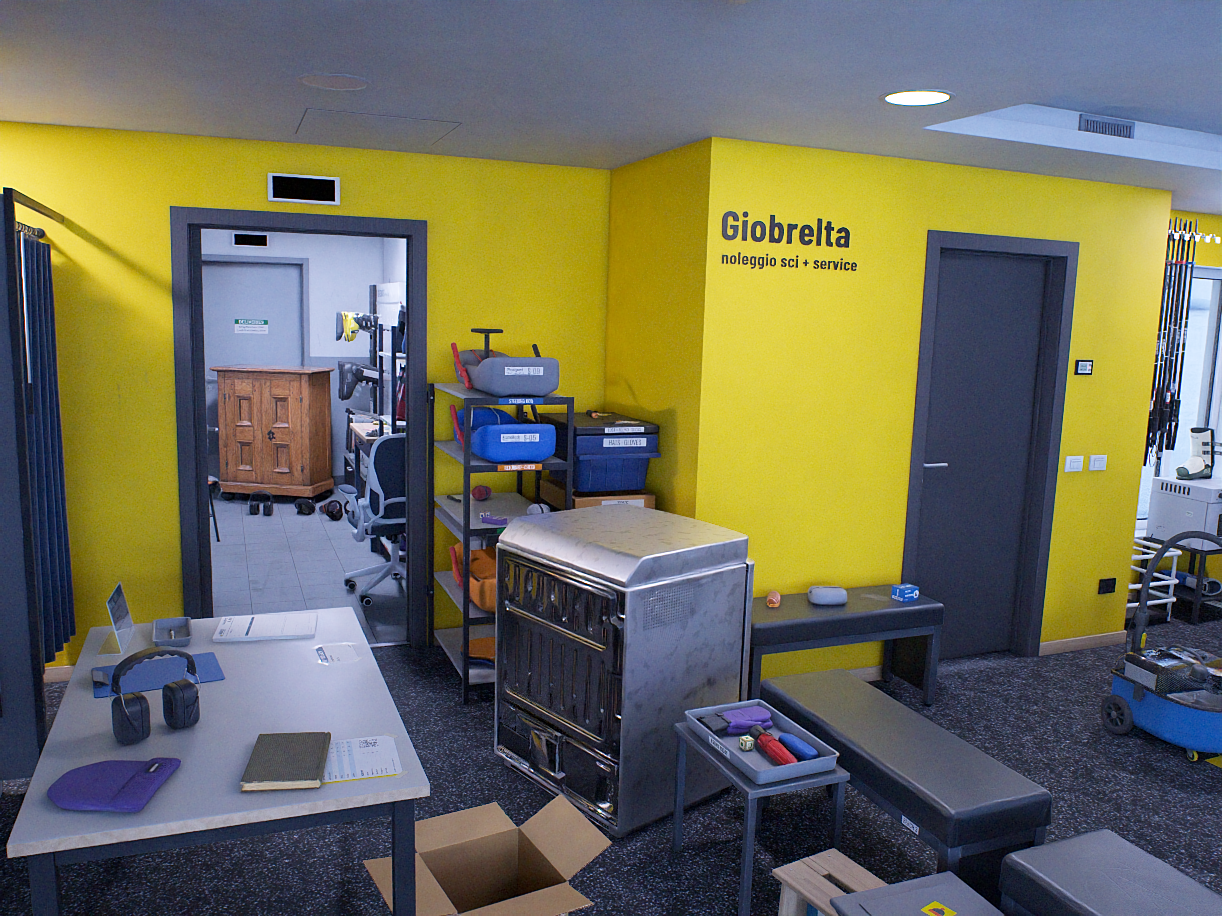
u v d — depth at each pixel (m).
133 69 3.028
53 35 2.640
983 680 4.729
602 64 2.843
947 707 4.385
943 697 4.502
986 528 4.971
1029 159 4.212
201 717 2.331
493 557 4.853
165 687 2.254
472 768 3.675
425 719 4.100
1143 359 5.075
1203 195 5.086
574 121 3.724
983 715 4.304
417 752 3.792
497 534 4.176
